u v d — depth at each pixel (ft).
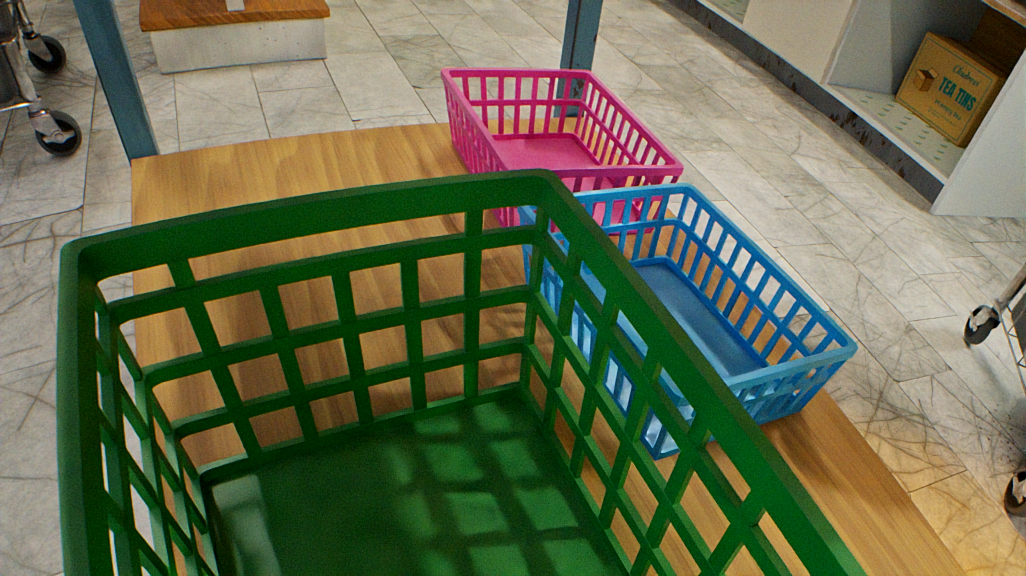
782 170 4.681
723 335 2.259
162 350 1.686
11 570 1.846
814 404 2.193
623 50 5.473
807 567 0.972
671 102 4.954
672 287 2.345
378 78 4.168
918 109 5.477
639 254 2.432
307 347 1.812
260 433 1.621
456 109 2.352
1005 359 3.987
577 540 1.660
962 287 4.380
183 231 0.980
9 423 2.111
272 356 1.765
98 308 0.982
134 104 1.990
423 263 2.125
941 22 5.164
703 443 1.126
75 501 0.680
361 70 4.197
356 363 1.463
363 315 1.372
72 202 2.831
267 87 3.821
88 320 0.873
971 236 4.973
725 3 6.292
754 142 4.867
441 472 1.671
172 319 1.754
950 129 5.300
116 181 2.988
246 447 1.486
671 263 2.399
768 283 3.708
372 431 1.682
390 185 1.146
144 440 1.084
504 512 1.653
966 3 5.058
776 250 3.953
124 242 0.934
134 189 2.039
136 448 2.202
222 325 1.785
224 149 2.277
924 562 1.934
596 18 2.605
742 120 5.087
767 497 1.001
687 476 1.208
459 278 2.121
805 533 0.949
